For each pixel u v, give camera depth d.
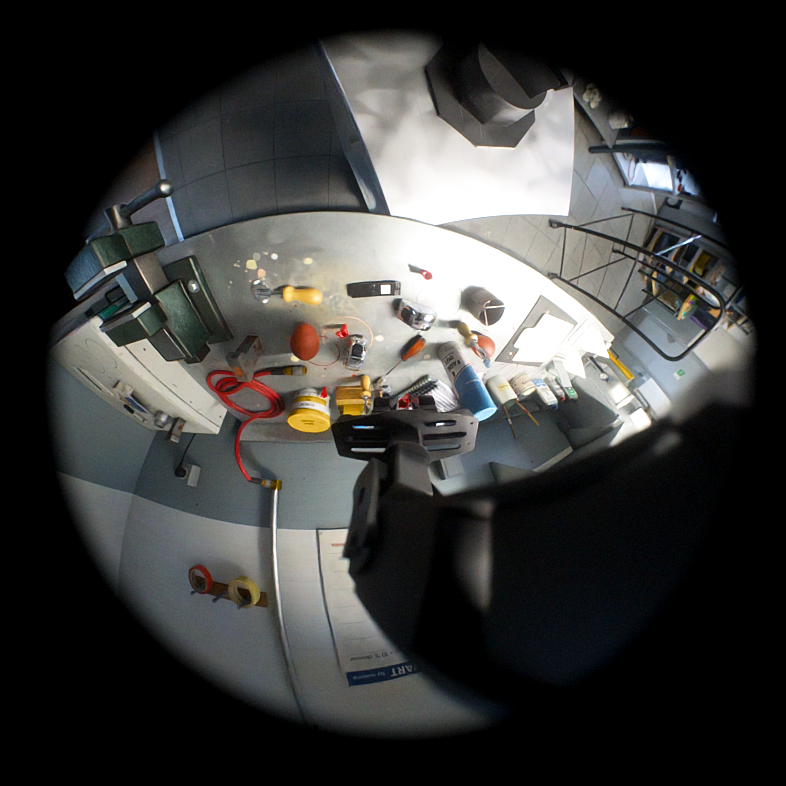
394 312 0.295
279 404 0.440
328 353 0.341
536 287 0.276
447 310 0.310
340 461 0.527
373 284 0.233
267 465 0.447
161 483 0.216
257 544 0.273
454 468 0.528
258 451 0.466
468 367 0.322
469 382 0.300
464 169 0.137
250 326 0.234
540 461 0.640
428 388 0.458
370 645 0.141
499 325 0.361
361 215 0.153
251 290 0.184
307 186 0.417
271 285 0.194
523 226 0.688
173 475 0.263
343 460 0.532
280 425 0.529
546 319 0.344
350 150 0.280
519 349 0.436
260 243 0.139
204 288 0.137
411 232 0.183
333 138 0.251
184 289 0.113
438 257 0.220
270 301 0.214
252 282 0.178
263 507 0.355
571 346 0.494
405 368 0.434
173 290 0.094
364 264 0.213
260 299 0.200
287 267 0.182
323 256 0.187
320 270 0.203
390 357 0.391
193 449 0.363
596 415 0.635
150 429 0.275
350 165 0.350
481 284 0.268
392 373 0.440
